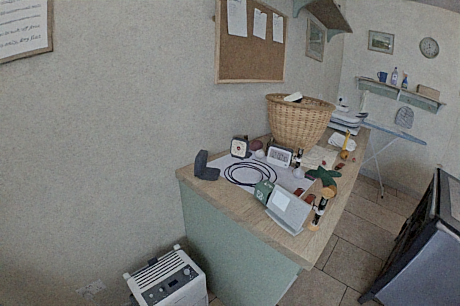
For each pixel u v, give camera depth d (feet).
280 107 2.660
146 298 1.960
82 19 1.115
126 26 1.432
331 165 2.753
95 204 1.885
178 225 3.053
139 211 2.385
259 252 1.821
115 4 1.247
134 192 2.234
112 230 2.156
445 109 3.949
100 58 1.406
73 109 1.408
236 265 2.276
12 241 1.165
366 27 5.442
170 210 2.798
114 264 2.331
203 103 2.512
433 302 1.279
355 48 6.262
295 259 1.401
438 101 3.844
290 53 3.595
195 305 2.629
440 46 3.217
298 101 2.996
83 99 1.446
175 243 3.169
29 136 1.162
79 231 1.806
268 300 1.994
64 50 1.134
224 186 2.248
